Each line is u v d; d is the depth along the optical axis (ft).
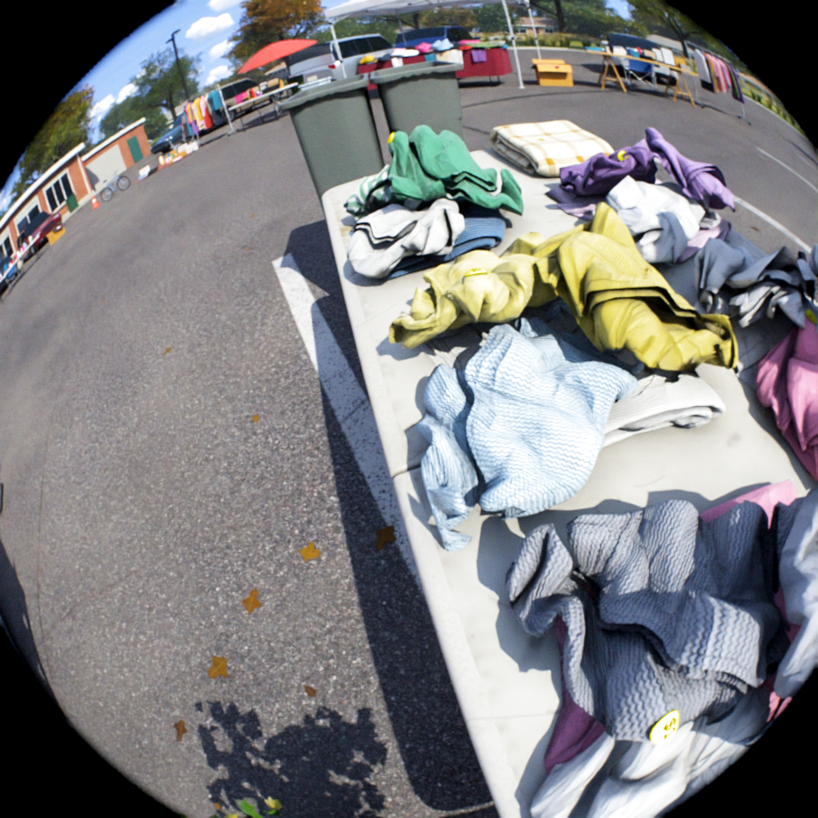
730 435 1.219
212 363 5.545
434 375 1.437
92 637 3.012
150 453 4.639
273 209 9.329
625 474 1.234
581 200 2.430
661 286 1.027
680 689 0.538
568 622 0.793
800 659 0.355
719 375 1.390
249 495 3.973
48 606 3.255
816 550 0.554
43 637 2.908
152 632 3.077
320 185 4.100
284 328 5.692
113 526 3.983
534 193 2.639
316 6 73.741
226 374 5.304
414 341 1.521
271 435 4.437
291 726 2.468
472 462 1.267
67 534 4.000
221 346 5.769
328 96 3.336
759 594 0.711
